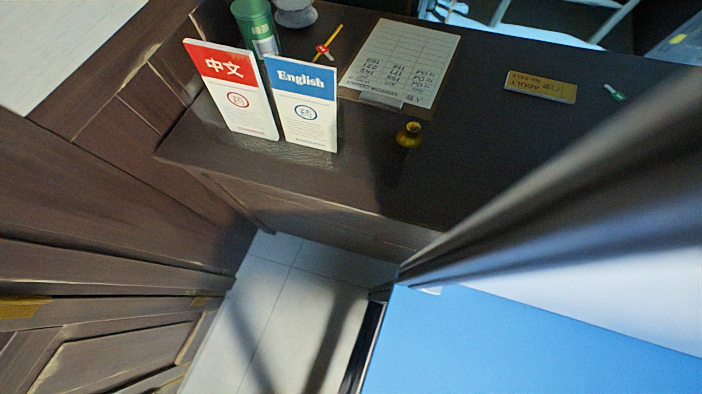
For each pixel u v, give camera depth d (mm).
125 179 547
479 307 427
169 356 916
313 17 724
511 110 618
